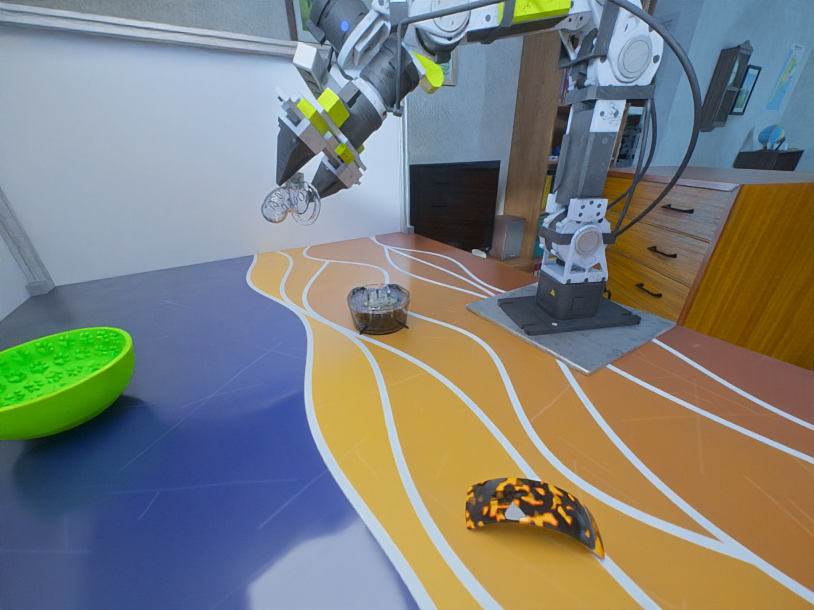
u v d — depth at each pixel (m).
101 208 0.796
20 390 0.385
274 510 0.283
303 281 0.791
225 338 0.552
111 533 0.269
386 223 1.215
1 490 0.308
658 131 2.864
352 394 0.416
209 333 0.570
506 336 0.534
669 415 0.370
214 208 0.916
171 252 0.903
